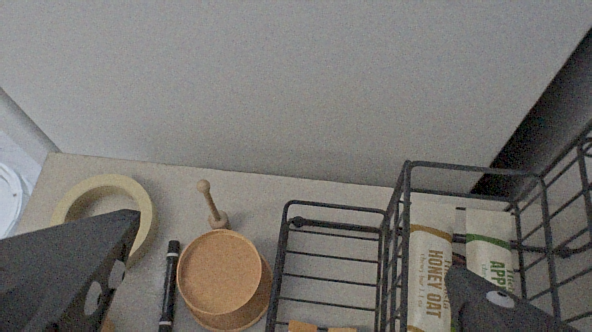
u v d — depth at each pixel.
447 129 0.525
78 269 0.086
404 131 0.541
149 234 0.489
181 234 0.506
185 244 0.501
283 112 0.541
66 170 0.548
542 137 0.682
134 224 0.114
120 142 0.667
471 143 0.543
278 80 0.489
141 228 0.486
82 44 0.482
